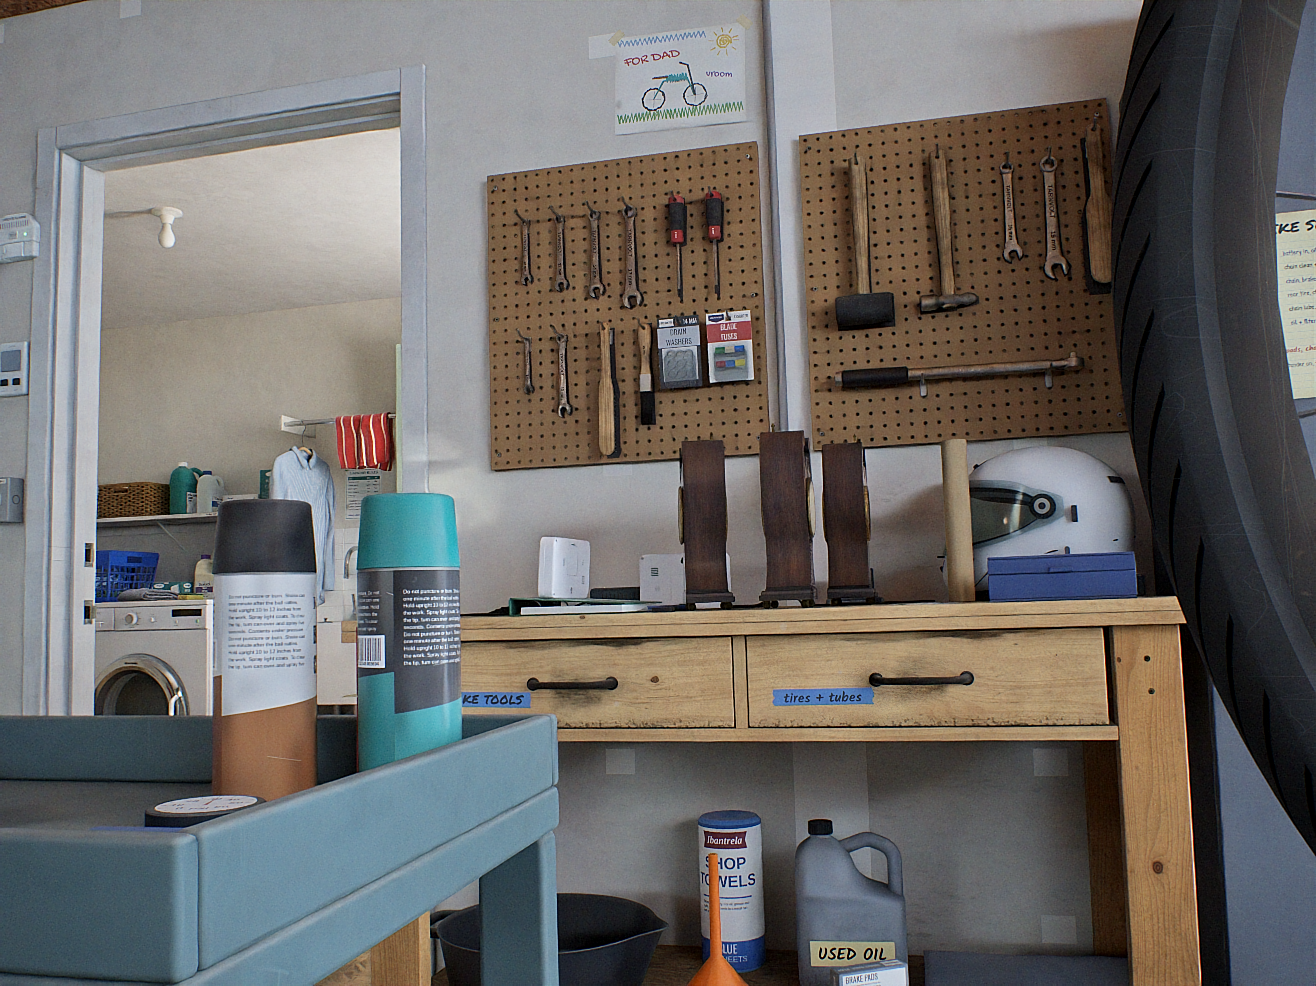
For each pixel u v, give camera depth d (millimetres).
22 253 2708
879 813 2135
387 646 713
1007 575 1617
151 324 5899
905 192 2199
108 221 4341
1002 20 2205
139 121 2676
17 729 880
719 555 1814
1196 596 360
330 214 4359
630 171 2344
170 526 5740
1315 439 1623
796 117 2291
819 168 2245
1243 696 352
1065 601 1567
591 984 1814
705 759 2225
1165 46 371
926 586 2149
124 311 5636
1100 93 2147
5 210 2774
